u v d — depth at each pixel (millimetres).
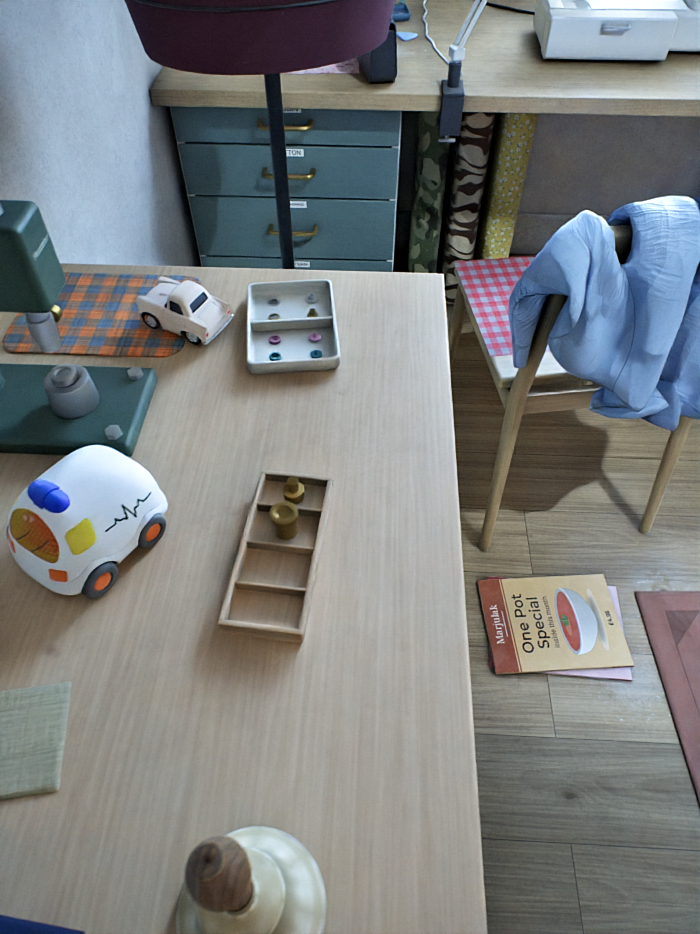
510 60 1456
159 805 405
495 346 1309
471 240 1938
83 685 452
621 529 1589
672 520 1605
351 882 379
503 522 1602
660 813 1199
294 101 1369
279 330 684
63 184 1020
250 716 438
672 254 902
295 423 605
